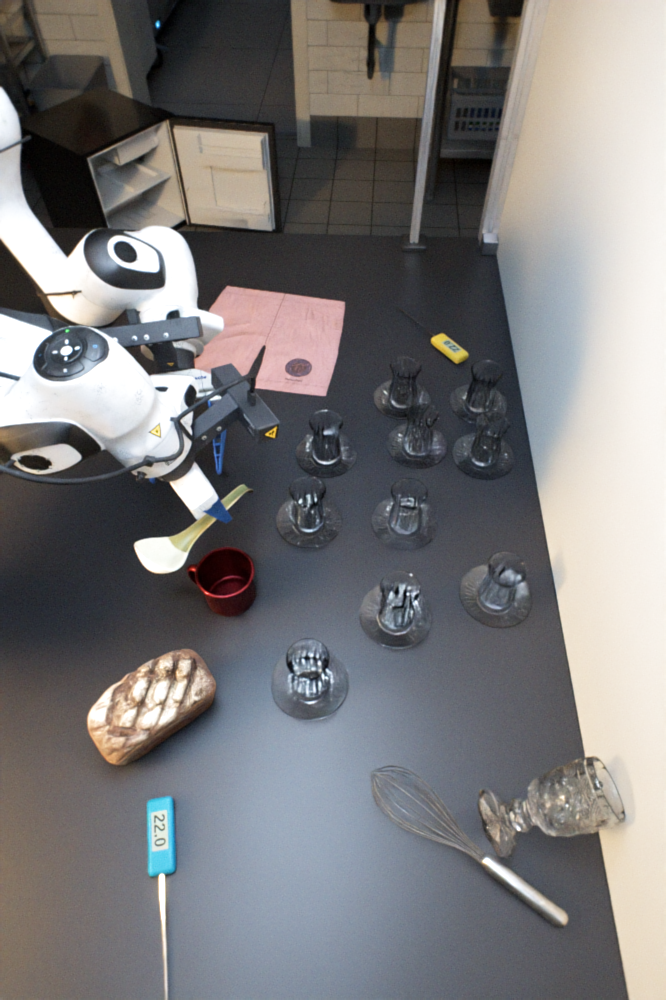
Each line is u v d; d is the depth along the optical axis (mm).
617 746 789
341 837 835
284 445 1230
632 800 744
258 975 752
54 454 654
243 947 767
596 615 869
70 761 892
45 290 910
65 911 790
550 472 1093
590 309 934
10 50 3003
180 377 765
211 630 1006
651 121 760
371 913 786
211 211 2818
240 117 3598
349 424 1261
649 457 731
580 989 743
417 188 1494
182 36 4283
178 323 793
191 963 759
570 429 1000
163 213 2964
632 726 750
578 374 974
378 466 1198
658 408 714
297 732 914
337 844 830
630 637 763
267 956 762
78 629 1008
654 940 683
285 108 3660
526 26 1242
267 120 3575
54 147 2486
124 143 2586
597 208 922
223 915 786
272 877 809
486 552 1087
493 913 786
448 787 870
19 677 963
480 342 1401
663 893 667
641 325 764
